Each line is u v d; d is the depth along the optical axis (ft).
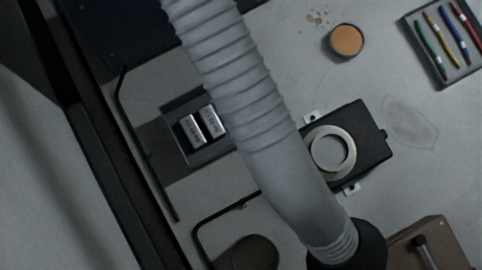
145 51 2.881
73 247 1.939
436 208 2.974
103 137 5.104
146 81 3.043
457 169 3.012
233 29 1.553
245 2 2.949
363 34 3.051
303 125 3.027
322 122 2.825
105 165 3.068
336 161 2.708
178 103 2.941
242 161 2.987
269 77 1.640
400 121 3.046
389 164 3.006
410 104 3.064
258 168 1.662
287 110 1.671
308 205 1.729
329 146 2.718
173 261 4.943
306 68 3.079
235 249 2.902
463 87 3.089
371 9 3.148
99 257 2.231
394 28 3.134
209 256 2.902
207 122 2.936
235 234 2.924
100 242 2.386
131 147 2.983
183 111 3.008
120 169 5.061
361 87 3.071
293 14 3.129
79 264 1.901
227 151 2.975
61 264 1.707
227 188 2.962
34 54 3.062
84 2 2.079
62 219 1.986
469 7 3.102
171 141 2.994
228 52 1.551
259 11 3.126
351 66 3.089
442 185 2.995
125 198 3.042
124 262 2.654
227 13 1.547
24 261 1.413
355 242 2.147
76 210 2.262
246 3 2.970
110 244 2.561
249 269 2.887
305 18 3.127
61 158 2.472
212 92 1.623
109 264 2.335
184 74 3.055
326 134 2.702
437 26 3.108
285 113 1.646
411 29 3.069
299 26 3.118
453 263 2.640
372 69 3.090
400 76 3.088
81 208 2.367
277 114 1.623
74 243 1.979
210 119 2.939
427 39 3.119
